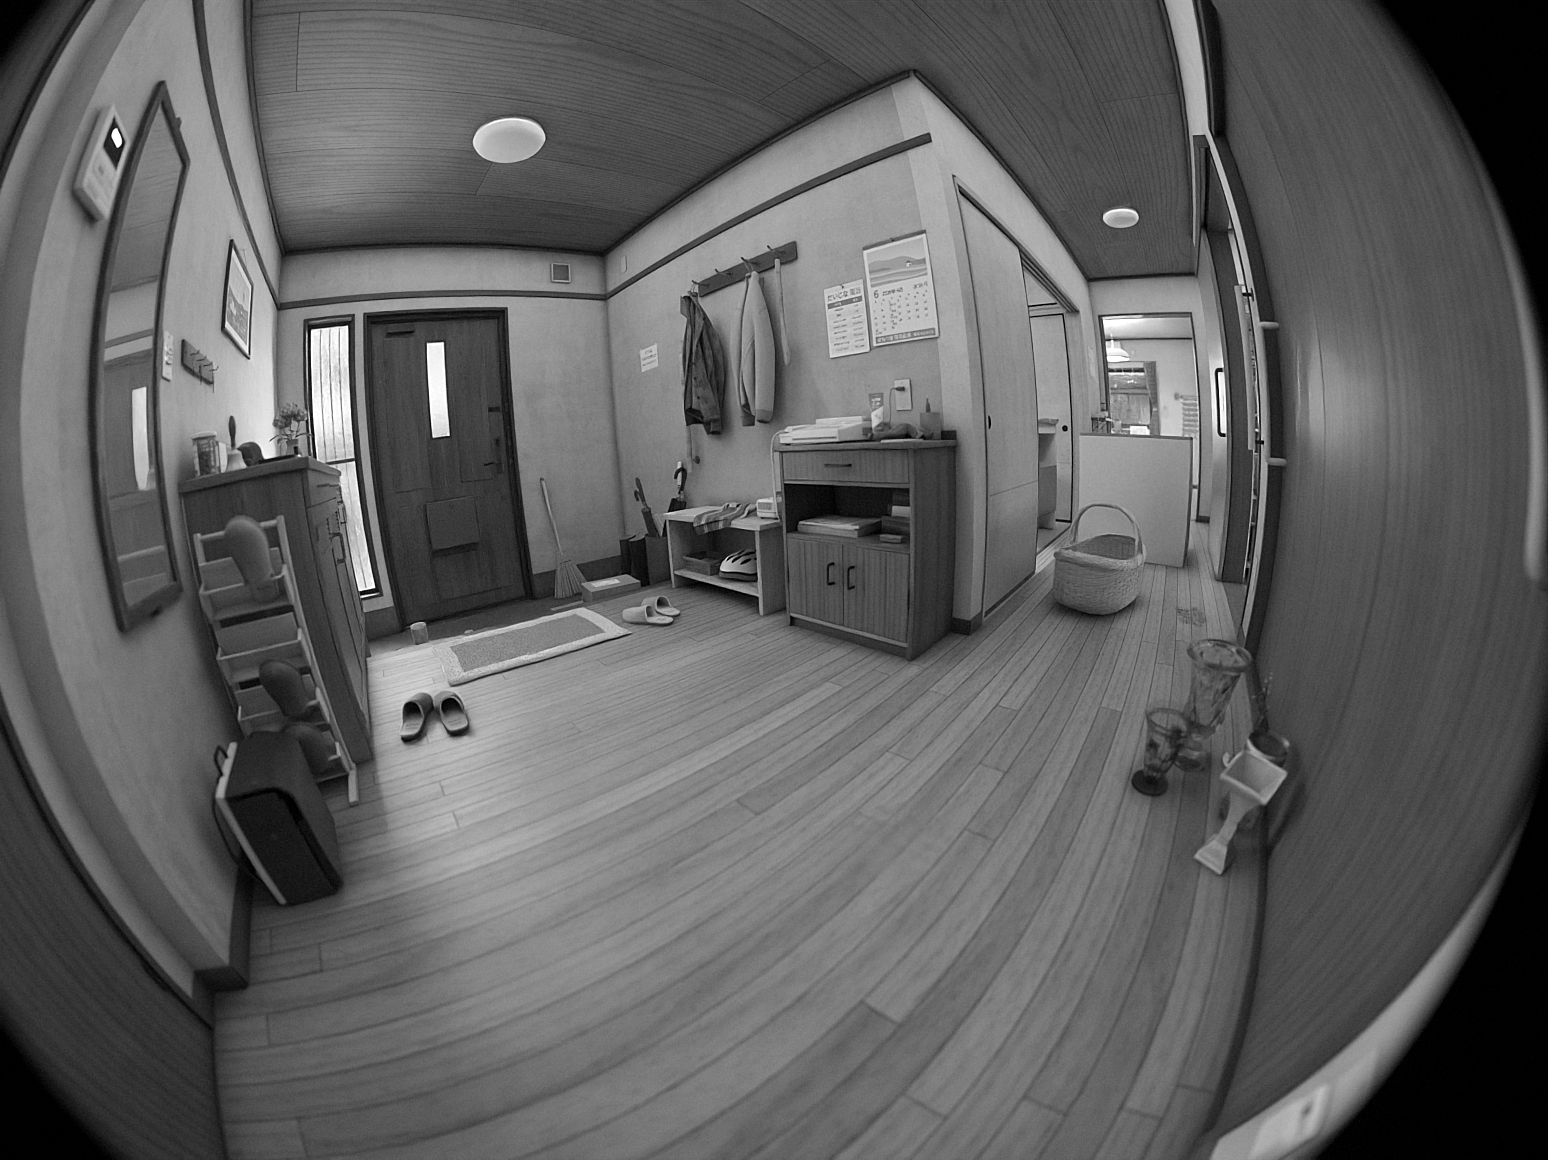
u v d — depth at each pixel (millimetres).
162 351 627
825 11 1026
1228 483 1685
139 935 213
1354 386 316
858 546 1727
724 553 2733
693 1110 351
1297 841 314
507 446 3195
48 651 221
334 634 1091
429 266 2598
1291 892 256
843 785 1044
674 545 2744
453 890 740
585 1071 406
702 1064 426
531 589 3375
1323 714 379
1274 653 823
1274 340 819
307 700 928
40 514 227
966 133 1616
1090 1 607
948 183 1461
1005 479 1935
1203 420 2974
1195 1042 194
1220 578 1783
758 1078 398
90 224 221
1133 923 464
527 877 800
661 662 1820
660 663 1812
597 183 2282
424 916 660
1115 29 681
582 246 3164
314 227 1851
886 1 929
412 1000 471
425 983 513
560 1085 377
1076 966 440
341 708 1104
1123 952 421
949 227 1469
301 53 684
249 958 416
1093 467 2541
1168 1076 172
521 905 726
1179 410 5243
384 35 798
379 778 1077
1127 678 1218
